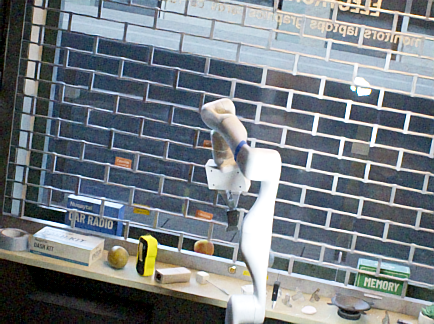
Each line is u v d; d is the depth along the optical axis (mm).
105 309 4002
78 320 3778
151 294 3956
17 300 4062
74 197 3982
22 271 4036
